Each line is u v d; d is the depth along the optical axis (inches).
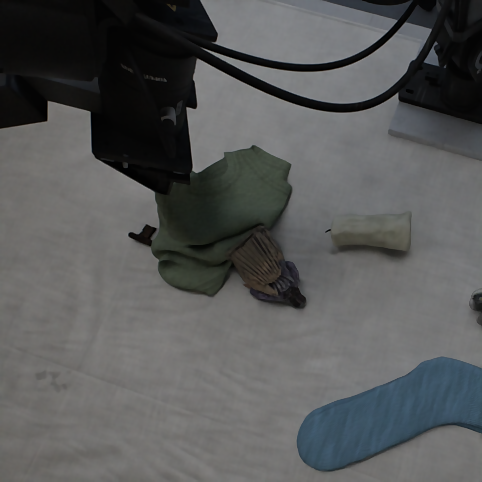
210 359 19.81
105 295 20.60
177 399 19.38
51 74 8.88
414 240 21.18
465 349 19.85
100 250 21.16
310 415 18.90
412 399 18.72
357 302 20.43
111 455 18.81
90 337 20.10
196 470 18.64
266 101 23.20
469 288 20.56
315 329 20.12
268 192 21.59
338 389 19.44
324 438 18.35
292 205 21.69
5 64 8.16
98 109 11.53
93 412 19.26
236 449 18.84
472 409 18.60
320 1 24.98
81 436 19.01
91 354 19.90
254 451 18.81
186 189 17.30
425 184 21.93
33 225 21.51
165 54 9.83
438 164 22.20
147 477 18.58
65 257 21.09
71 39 8.42
